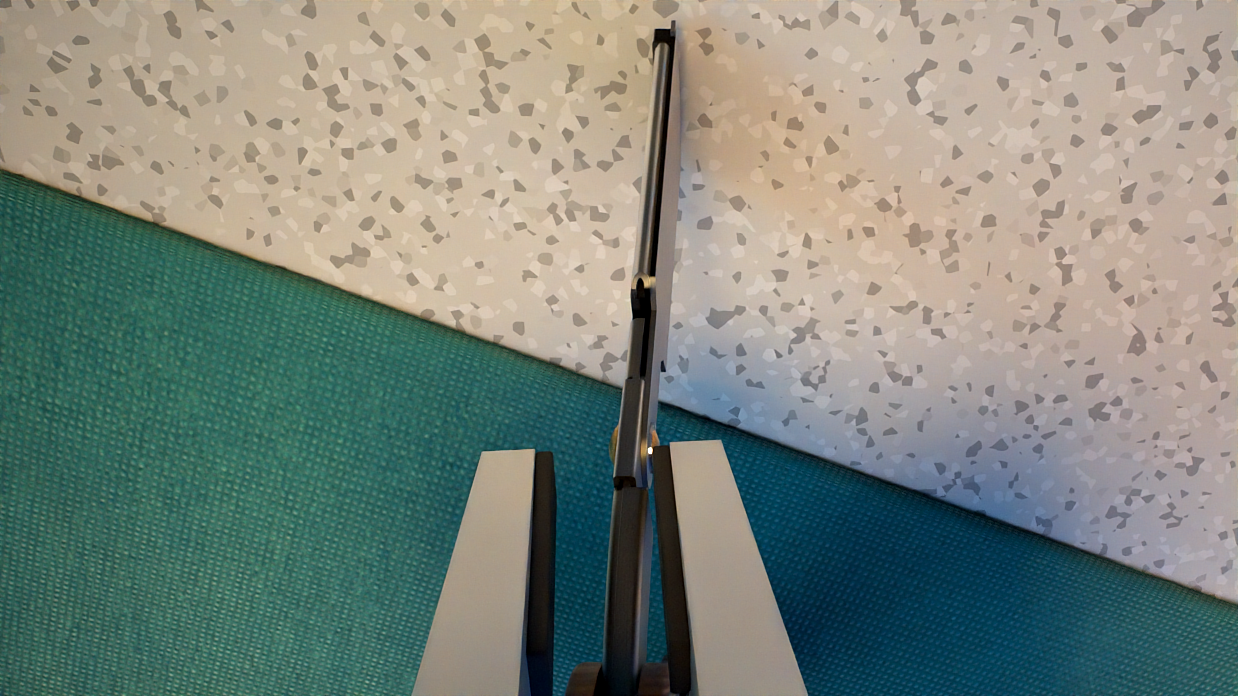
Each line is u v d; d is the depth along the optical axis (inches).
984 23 7.75
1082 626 10.39
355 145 8.21
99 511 9.74
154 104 8.07
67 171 8.33
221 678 10.75
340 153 8.24
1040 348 9.02
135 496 9.66
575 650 10.55
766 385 9.20
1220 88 7.97
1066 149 8.20
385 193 8.40
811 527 9.85
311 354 9.00
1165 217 8.45
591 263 8.67
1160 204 8.40
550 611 4.79
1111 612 10.31
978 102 8.03
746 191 8.37
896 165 8.26
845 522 9.82
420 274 8.73
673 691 4.69
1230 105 8.03
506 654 4.28
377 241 8.59
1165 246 8.57
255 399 9.20
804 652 10.55
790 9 7.71
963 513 9.80
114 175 8.34
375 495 9.67
